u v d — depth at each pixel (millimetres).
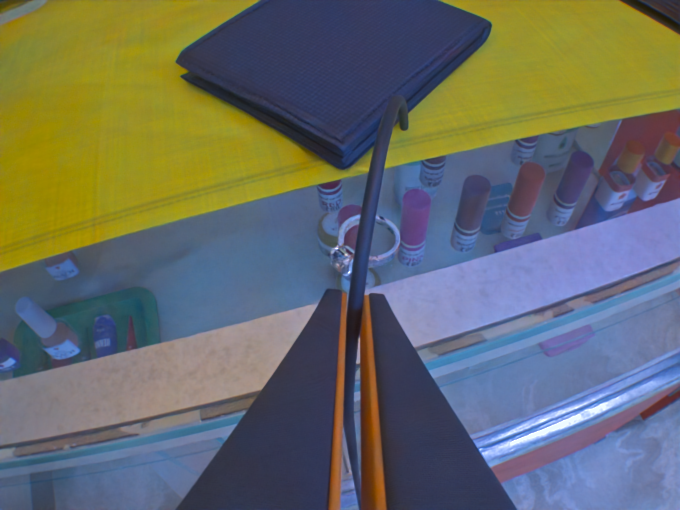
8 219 178
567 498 945
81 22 259
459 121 196
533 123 194
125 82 220
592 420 521
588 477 966
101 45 241
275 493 51
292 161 186
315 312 102
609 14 244
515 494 961
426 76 191
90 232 172
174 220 174
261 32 211
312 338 90
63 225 175
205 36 212
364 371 89
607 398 532
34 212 179
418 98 198
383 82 188
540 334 168
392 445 62
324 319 99
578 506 933
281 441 60
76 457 135
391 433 64
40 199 183
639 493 932
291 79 191
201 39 211
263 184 181
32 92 224
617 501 928
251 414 65
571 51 223
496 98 203
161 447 156
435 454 60
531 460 666
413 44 201
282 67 195
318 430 63
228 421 138
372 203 109
